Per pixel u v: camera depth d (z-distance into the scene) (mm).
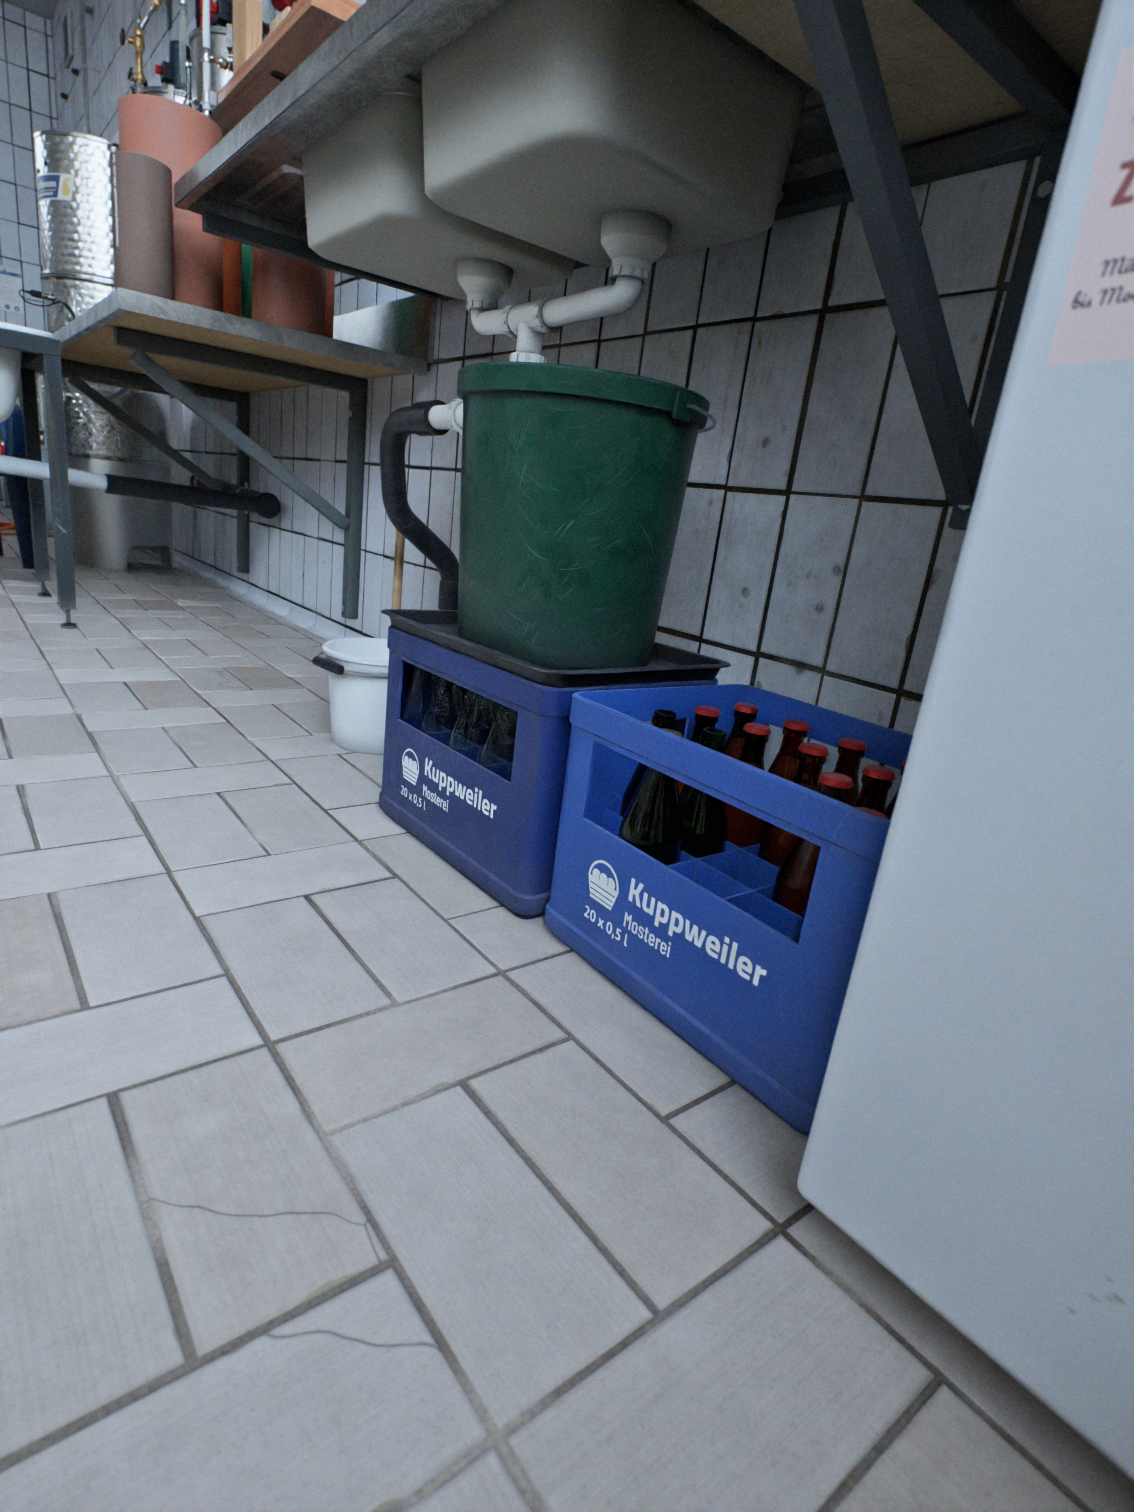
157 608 2737
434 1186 581
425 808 1117
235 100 2068
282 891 968
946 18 698
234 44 2071
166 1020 719
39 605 2538
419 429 1481
